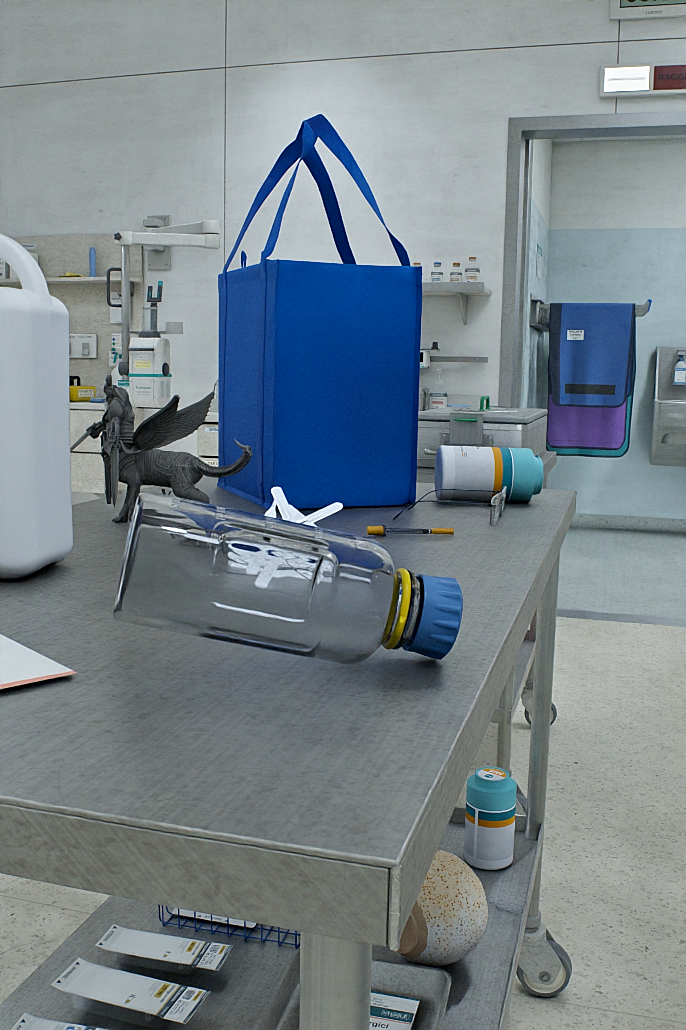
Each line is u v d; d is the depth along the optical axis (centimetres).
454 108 426.1
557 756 281.3
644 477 690.3
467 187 429.3
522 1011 166.7
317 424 131.8
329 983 41.7
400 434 136.4
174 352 479.3
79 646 66.2
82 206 482.3
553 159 677.3
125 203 475.6
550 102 414.6
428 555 101.7
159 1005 116.3
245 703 55.6
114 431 112.9
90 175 478.8
